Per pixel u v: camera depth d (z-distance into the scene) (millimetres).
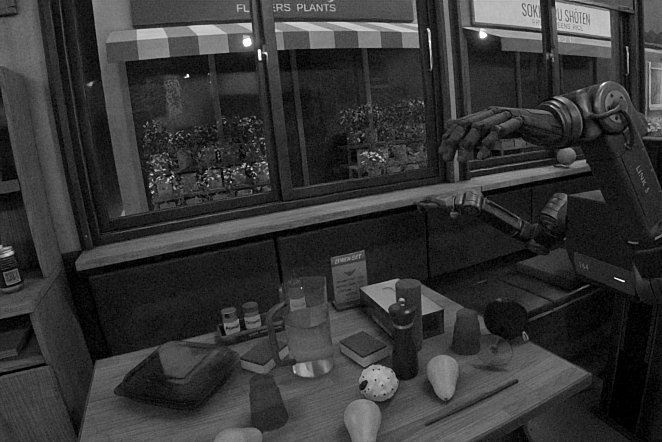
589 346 1931
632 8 2286
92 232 1362
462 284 2001
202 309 1500
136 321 1405
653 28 2416
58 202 1280
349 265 1238
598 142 496
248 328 1124
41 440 997
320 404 814
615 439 1131
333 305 1256
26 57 1154
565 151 2064
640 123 846
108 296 1350
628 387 1122
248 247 1532
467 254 1984
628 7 2267
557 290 1800
